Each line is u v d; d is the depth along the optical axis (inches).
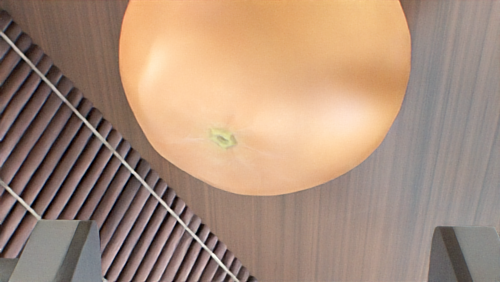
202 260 12.62
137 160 12.11
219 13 7.81
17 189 10.79
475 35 9.26
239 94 8.00
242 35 7.78
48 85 11.33
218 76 7.92
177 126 8.51
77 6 10.71
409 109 10.21
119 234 11.70
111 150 11.81
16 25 11.16
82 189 11.43
